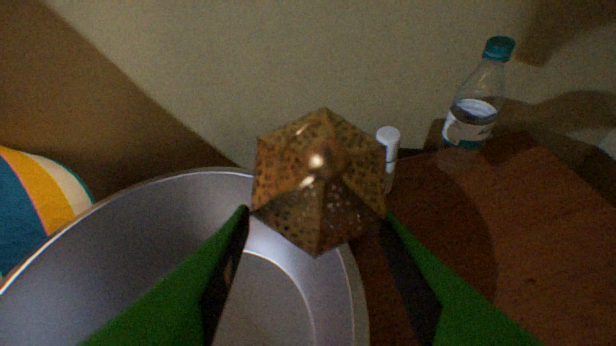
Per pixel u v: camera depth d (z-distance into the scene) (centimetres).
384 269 40.2
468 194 47.4
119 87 36.7
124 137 41.8
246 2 33.2
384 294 38.0
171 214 39.1
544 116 60.0
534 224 43.0
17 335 28.8
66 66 33.7
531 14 42.5
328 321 31.0
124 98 37.8
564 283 37.2
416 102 49.5
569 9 43.4
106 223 35.4
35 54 32.2
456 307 7.9
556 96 56.4
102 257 35.8
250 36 35.9
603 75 55.2
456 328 7.4
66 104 36.7
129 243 37.7
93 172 44.8
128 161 44.8
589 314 34.7
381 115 49.8
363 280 39.4
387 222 13.2
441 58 44.4
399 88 46.6
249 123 44.9
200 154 47.0
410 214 45.7
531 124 60.9
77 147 41.2
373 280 39.3
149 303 7.4
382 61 42.5
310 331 35.4
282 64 39.4
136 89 37.4
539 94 55.0
